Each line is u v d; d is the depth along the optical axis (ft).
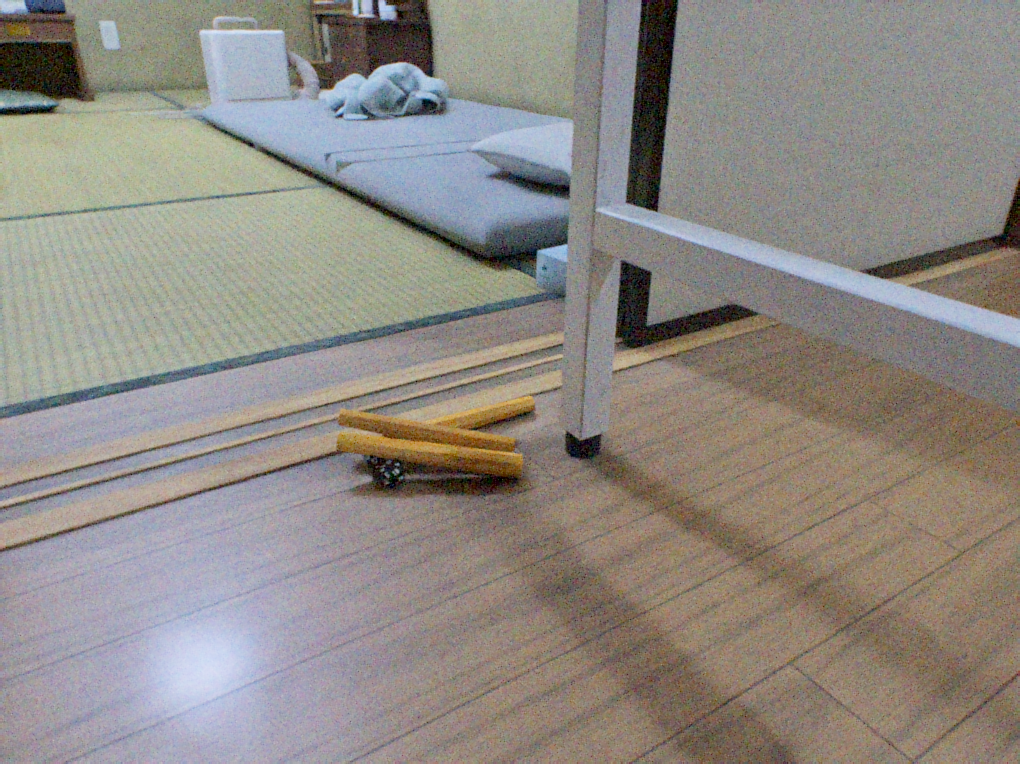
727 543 1.732
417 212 4.136
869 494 1.917
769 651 1.436
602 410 2.016
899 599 1.569
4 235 4.087
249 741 1.248
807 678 1.378
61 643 1.440
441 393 2.408
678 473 1.998
